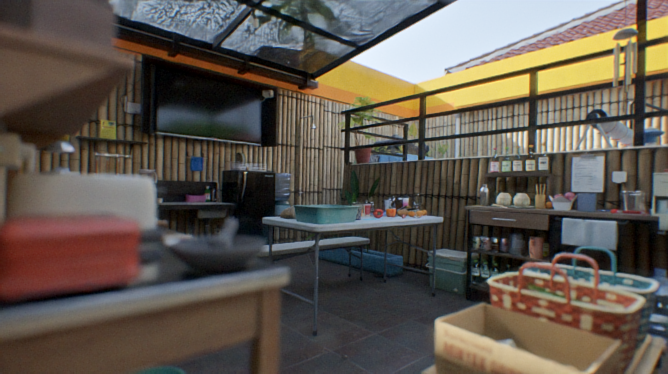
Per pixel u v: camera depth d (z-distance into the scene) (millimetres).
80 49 492
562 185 3011
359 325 2484
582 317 1072
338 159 6464
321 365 1906
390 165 4444
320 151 6170
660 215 2144
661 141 4832
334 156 6418
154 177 4425
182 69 4479
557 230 2665
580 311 1075
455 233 3753
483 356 971
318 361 1950
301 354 2028
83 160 3913
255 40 4680
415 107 7999
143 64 4049
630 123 4325
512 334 1197
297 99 5829
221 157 4970
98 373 528
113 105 4094
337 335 2305
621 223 2257
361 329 2413
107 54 514
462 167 3695
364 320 2582
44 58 473
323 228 2242
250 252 695
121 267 547
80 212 679
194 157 4628
